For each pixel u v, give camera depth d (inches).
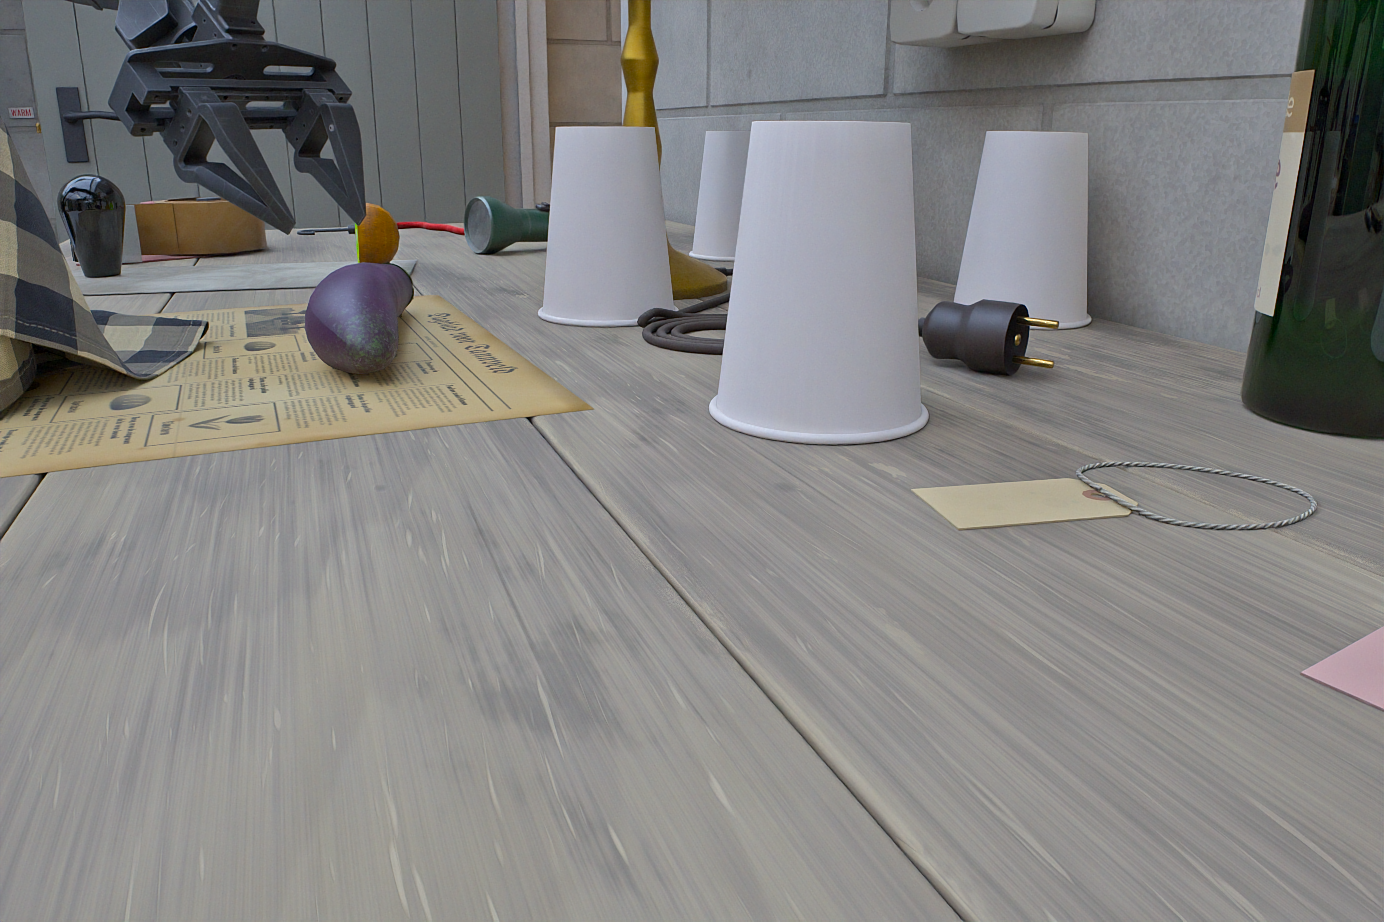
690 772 6.91
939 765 6.99
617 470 13.17
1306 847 6.11
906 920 5.58
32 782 6.66
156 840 6.14
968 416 15.82
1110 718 7.55
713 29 45.02
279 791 6.65
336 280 18.03
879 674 8.19
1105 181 24.37
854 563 10.34
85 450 13.85
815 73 36.94
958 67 29.15
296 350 20.41
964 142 29.33
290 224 22.13
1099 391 17.47
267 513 11.59
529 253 37.45
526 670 8.23
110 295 27.78
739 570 10.16
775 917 5.60
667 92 51.31
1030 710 7.67
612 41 97.15
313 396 16.79
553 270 23.36
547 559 10.39
